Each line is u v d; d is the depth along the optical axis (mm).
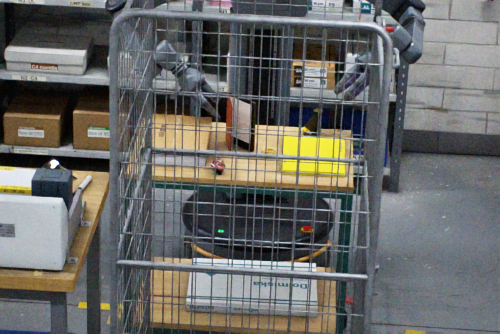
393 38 5008
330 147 4923
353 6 6210
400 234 6132
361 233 4557
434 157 6890
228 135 4892
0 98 6635
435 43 6717
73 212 4055
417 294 5661
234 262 5255
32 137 6534
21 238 3892
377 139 3852
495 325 5466
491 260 5947
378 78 3999
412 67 6769
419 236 6121
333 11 6223
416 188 6562
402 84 6806
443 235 6138
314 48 6534
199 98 4951
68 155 6539
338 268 5307
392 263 5889
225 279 5136
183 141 4822
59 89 6919
